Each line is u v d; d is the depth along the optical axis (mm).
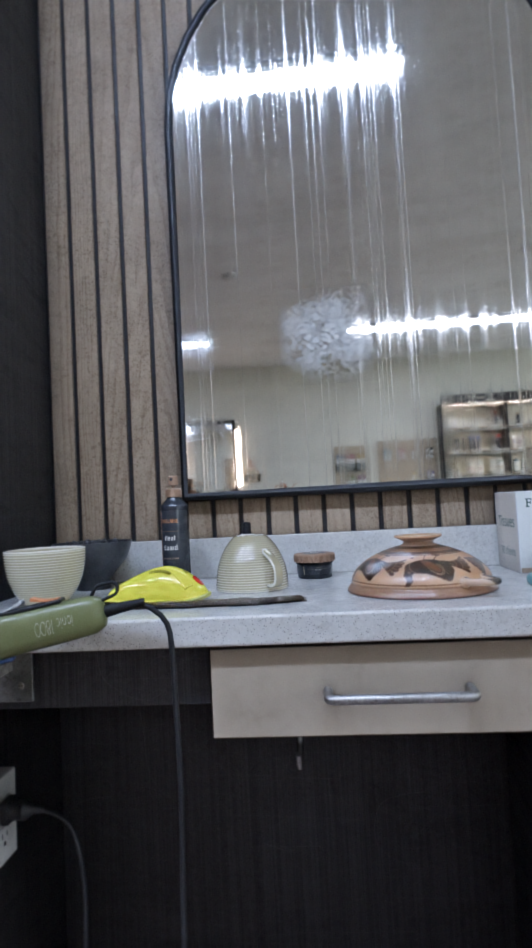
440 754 1059
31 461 1065
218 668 719
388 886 1056
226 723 714
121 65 1170
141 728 1107
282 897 1070
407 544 829
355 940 1056
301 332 1093
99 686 750
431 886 1049
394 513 1082
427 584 748
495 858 1043
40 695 756
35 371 1101
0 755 912
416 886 1052
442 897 1047
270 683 712
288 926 1067
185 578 815
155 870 1092
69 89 1177
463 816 1051
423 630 685
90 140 1174
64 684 754
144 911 1090
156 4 1170
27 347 1075
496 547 1054
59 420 1144
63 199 1166
